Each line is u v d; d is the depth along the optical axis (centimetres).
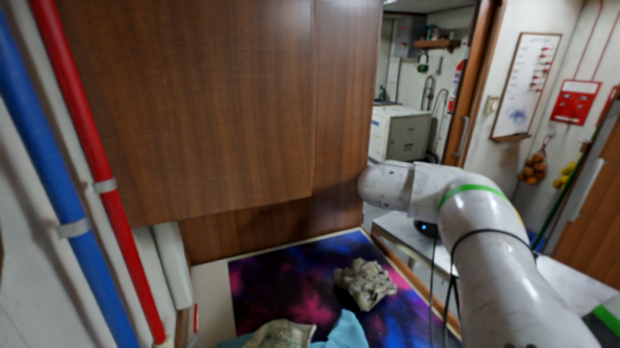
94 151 24.8
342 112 82.9
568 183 132.2
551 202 184.8
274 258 87.4
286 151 37.9
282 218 90.6
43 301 20.2
